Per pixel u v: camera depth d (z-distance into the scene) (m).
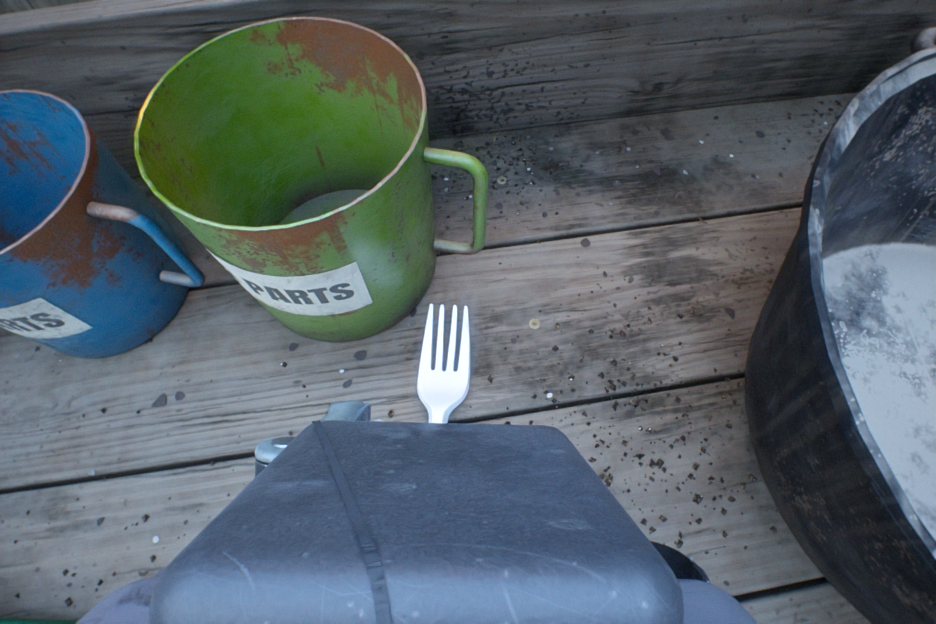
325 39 0.307
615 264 0.401
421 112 0.292
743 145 0.454
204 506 0.323
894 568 0.208
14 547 0.310
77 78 0.345
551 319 0.380
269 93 0.331
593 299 0.388
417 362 0.365
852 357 0.364
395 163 0.382
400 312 0.365
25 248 0.257
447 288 0.391
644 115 0.469
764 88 0.460
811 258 0.217
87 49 0.328
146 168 0.253
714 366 0.365
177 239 0.383
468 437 0.056
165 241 0.296
